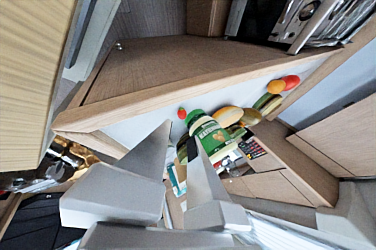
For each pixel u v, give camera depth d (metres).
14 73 0.125
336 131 0.465
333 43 0.299
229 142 0.143
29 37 0.112
